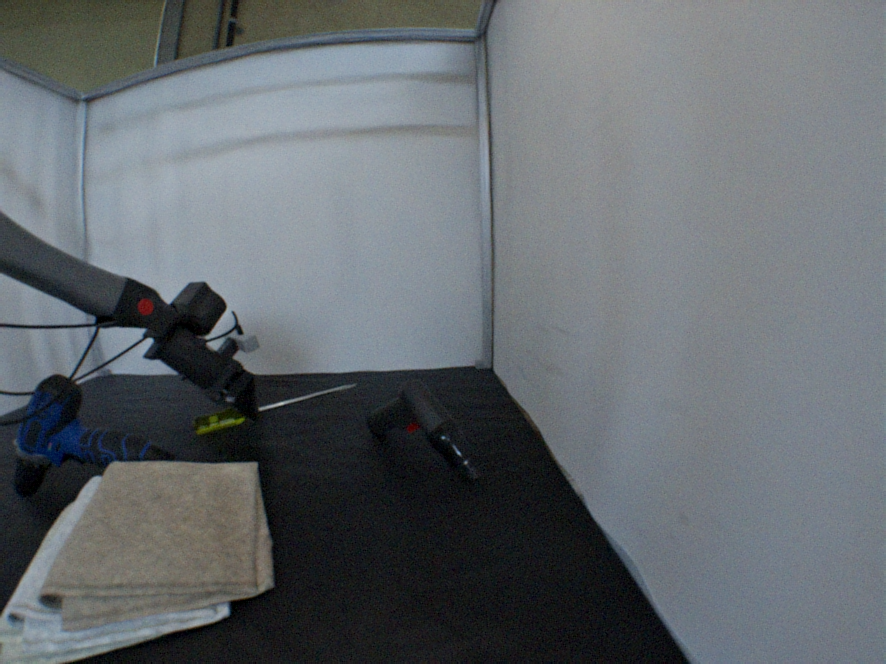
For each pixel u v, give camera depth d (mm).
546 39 317
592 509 275
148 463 263
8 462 254
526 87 406
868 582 51
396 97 635
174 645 130
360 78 618
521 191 475
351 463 380
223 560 196
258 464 366
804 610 72
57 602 106
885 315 63
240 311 692
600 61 224
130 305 282
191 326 388
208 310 404
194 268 662
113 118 562
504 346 642
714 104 129
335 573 218
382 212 682
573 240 319
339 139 642
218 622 157
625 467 232
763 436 114
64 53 563
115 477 226
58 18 505
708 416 154
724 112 124
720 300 147
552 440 393
